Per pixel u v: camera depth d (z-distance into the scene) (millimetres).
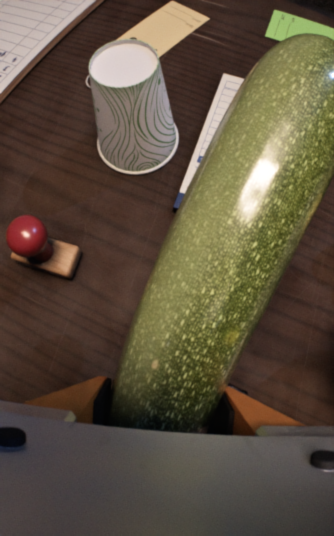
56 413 94
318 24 425
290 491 57
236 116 130
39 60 408
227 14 428
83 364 328
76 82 401
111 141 332
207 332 127
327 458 67
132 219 359
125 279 346
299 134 122
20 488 51
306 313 336
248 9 431
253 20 425
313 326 333
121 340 332
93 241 355
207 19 425
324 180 131
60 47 417
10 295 343
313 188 128
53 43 415
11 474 54
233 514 50
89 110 391
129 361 138
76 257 336
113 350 330
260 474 64
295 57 125
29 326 336
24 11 434
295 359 327
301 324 334
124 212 361
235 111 132
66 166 374
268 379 323
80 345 332
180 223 133
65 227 358
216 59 407
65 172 373
